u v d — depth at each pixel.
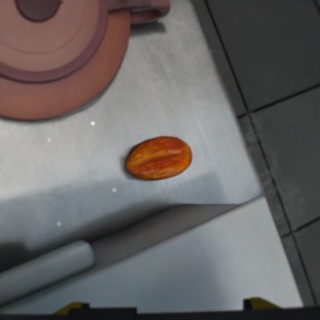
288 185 1.431
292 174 1.436
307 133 1.458
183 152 0.359
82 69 0.327
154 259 0.271
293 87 1.452
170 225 0.307
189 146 0.365
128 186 0.364
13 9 0.298
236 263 0.284
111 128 0.362
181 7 0.382
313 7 1.489
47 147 0.349
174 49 0.379
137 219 0.364
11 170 0.341
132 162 0.351
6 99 0.314
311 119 1.464
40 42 0.303
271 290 0.290
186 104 0.379
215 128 0.385
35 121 0.347
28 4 0.294
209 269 0.279
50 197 0.348
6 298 0.258
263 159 1.413
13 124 0.343
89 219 0.355
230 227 0.284
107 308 0.101
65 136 0.353
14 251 0.339
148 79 0.372
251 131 1.407
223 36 1.398
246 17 1.422
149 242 0.283
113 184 0.361
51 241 0.346
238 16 1.415
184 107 0.379
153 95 0.372
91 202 0.356
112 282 0.264
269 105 1.429
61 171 0.351
